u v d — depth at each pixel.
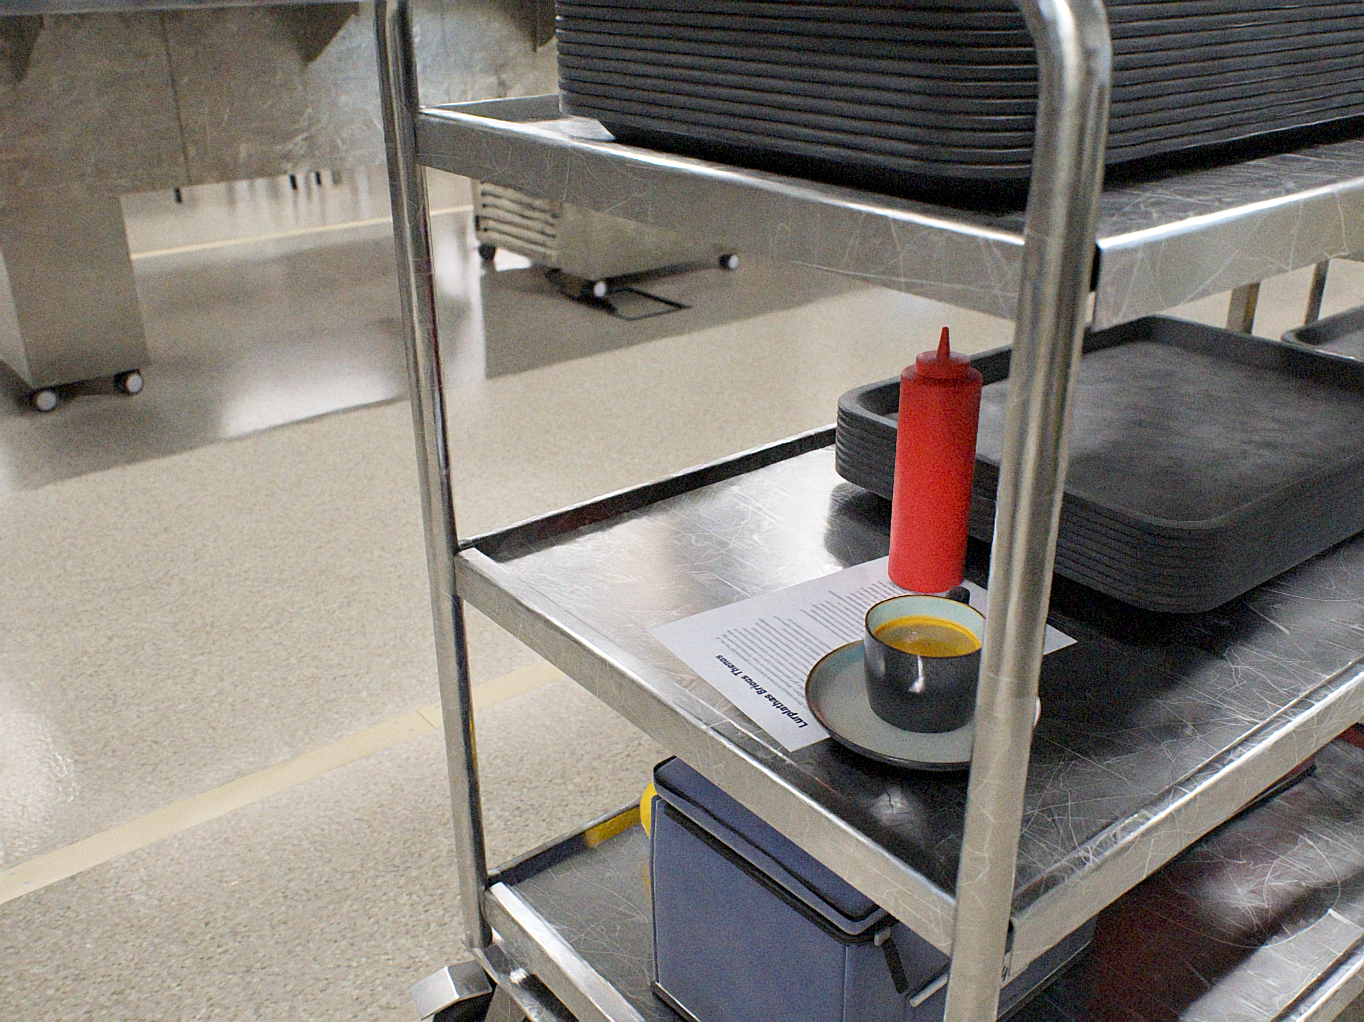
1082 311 0.467
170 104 2.702
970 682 0.734
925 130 0.568
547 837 1.461
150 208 4.844
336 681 1.769
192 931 1.327
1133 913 1.075
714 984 0.925
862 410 1.045
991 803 0.555
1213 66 0.631
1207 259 0.515
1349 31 0.709
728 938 0.891
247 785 1.551
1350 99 0.734
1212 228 0.509
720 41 0.651
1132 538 0.856
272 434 2.645
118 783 1.560
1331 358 1.164
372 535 2.198
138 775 1.575
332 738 1.644
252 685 1.761
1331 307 3.473
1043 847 0.665
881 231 0.534
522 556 0.979
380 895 1.375
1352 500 0.947
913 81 0.564
